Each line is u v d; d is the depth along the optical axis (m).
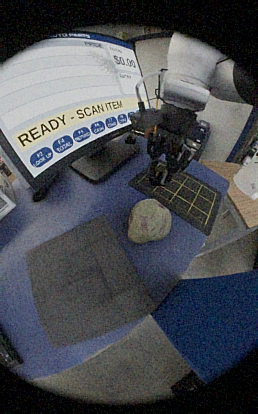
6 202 0.251
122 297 0.159
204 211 0.235
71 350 0.107
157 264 0.186
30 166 0.157
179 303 0.115
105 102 0.208
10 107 0.090
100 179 0.294
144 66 1.136
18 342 0.096
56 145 0.178
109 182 0.302
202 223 0.219
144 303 0.152
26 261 0.192
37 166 0.167
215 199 0.253
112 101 0.219
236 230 0.346
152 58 0.923
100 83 0.174
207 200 0.252
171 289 0.161
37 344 0.104
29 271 0.181
